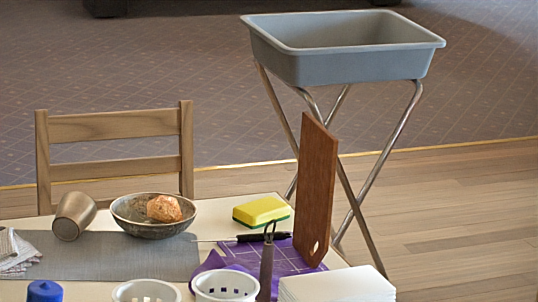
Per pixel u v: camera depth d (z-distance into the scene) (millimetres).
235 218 2563
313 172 2320
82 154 4888
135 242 2432
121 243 2424
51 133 2874
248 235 2456
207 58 6268
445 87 6054
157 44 6460
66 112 5354
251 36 3584
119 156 4893
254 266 2358
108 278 2276
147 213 2480
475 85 6121
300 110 5573
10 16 6844
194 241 2430
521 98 5967
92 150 4937
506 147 5278
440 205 4617
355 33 3755
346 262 2416
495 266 4135
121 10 6846
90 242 2418
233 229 2527
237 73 6053
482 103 5848
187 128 2989
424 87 6030
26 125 5167
